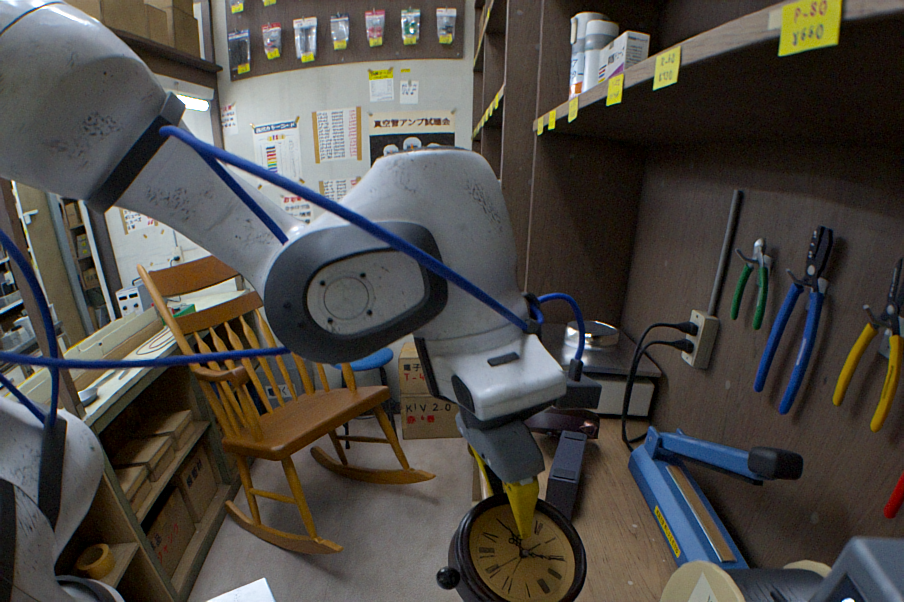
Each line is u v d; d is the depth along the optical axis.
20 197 1.619
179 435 1.554
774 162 0.388
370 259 0.234
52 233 2.000
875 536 0.371
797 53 0.132
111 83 0.125
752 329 0.529
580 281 0.924
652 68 0.246
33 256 1.912
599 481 0.734
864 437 0.372
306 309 0.243
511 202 0.823
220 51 1.081
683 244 0.658
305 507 1.520
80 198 0.183
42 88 0.101
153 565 1.371
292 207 1.684
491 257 0.266
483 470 0.461
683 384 0.747
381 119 1.428
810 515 0.469
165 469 1.478
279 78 1.229
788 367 0.473
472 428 0.378
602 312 0.978
